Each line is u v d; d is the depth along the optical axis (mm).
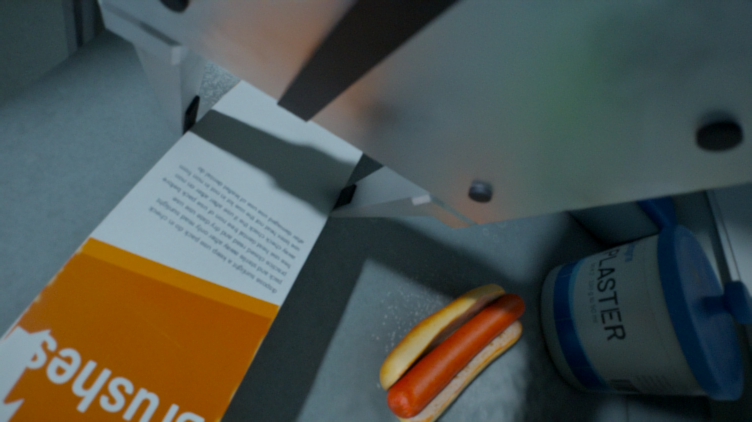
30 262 142
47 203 152
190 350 125
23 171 151
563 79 52
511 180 83
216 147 157
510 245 338
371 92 71
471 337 223
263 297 146
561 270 341
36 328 102
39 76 925
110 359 110
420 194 118
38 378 98
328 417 191
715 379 219
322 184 182
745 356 317
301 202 172
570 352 298
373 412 207
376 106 75
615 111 53
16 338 99
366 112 78
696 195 444
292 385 187
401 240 264
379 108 75
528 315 319
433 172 92
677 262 243
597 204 78
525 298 324
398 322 239
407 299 249
